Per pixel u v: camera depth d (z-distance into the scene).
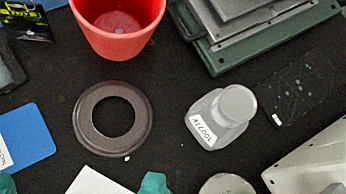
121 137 0.357
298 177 0.298
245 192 0.338
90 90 0.371
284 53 0.452
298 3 0.430
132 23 0.410
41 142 0.346
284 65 0.445
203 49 0.396
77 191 0.333
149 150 0.368
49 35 0.371
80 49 0.392
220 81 0.416
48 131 0.351
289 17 0.429
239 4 0.385
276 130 0.409
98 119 0.368
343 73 0.461
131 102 0.373
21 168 0.333
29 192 0.329
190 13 0.409
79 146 0.354
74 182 0.339
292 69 0.439
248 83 0.424
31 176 0.334
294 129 0.415
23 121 0.349
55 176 0.339
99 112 0.371
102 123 0.367
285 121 0.410
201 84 0.409
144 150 0.367
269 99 0.416
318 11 0.454
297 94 0.427
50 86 0.369
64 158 0.346
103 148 0.349
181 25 0.386
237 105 0.314
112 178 0.349
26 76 0.364
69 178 0.341
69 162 0.346
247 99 0.317
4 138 0.339
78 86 0.376
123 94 0.374
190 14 0.408
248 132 0.400
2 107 0.351
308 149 0.344
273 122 0.408
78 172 0.344
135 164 0.359
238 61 0.400
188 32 0.409
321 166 0.262
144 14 0.390
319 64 0.451
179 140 0.379
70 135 0.356
